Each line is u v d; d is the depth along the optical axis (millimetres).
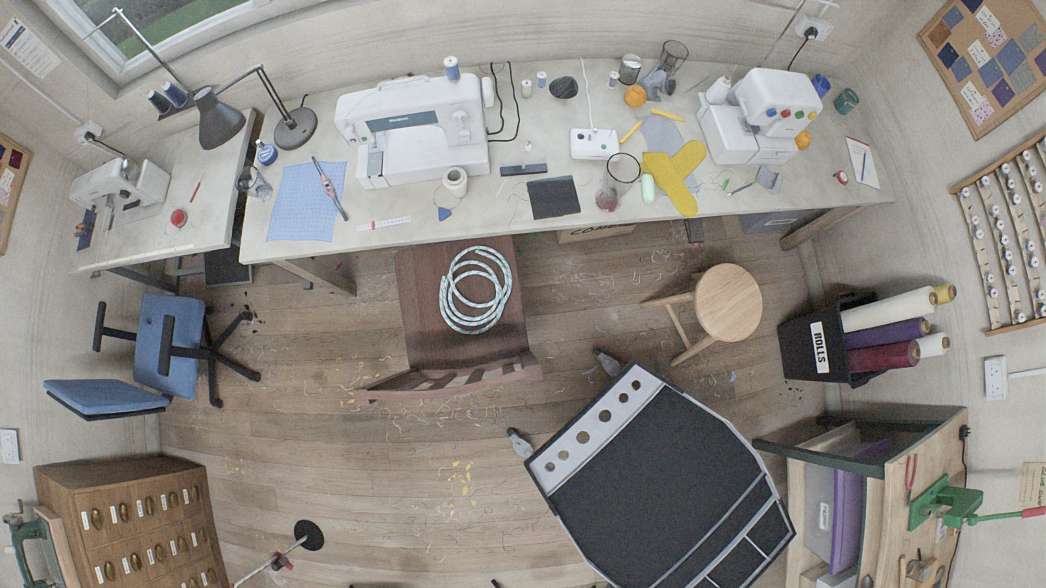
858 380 1105
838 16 930
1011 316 522
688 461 867
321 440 1544
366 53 1104
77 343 1056
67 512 559
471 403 1602
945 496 545
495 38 1129
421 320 1253
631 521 826
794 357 1505
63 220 1020
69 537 524
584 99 1136
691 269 1760
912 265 1015
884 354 964
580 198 1039
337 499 1463
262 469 1487
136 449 1288
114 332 1115
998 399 531
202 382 1603
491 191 1047
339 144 1103
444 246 1325
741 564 763
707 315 1251
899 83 927
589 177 1057
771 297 1712
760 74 834
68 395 661
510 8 1014
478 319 1243
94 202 933
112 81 855
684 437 886
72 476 717
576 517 834
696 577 761
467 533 1430
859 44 1039
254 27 917
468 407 1597
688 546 794
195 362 1214
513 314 1257
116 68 829
